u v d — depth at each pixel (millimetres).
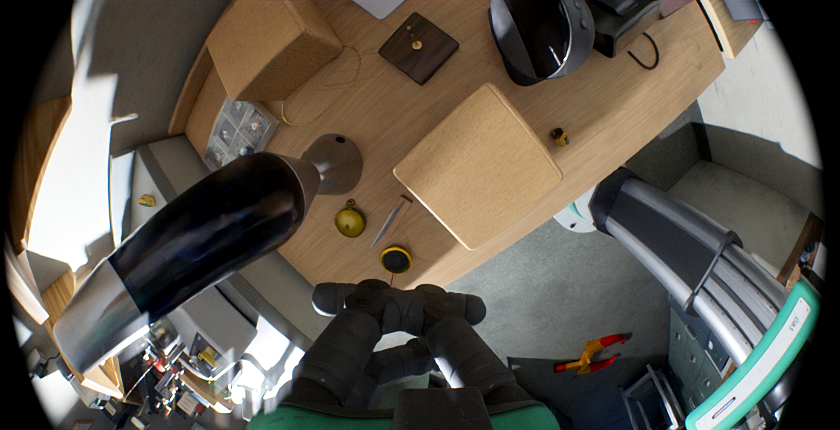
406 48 251
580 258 1192
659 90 216
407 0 232
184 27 178
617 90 238
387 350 122
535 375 1689
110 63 95
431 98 292
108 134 170
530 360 1602
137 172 265
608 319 1359
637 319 1336
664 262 542
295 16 168
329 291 106
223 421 1705
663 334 1385
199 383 647
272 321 361
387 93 295
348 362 68
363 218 370
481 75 270
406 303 105
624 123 257
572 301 1323
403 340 1631
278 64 208
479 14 231
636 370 1625
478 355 76
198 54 253
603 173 296
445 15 238
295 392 51
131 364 696
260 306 358
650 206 654
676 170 864
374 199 364
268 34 177
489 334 1511
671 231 535
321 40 214
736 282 250
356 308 94
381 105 303
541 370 1653
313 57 241
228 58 189
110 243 303
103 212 241
